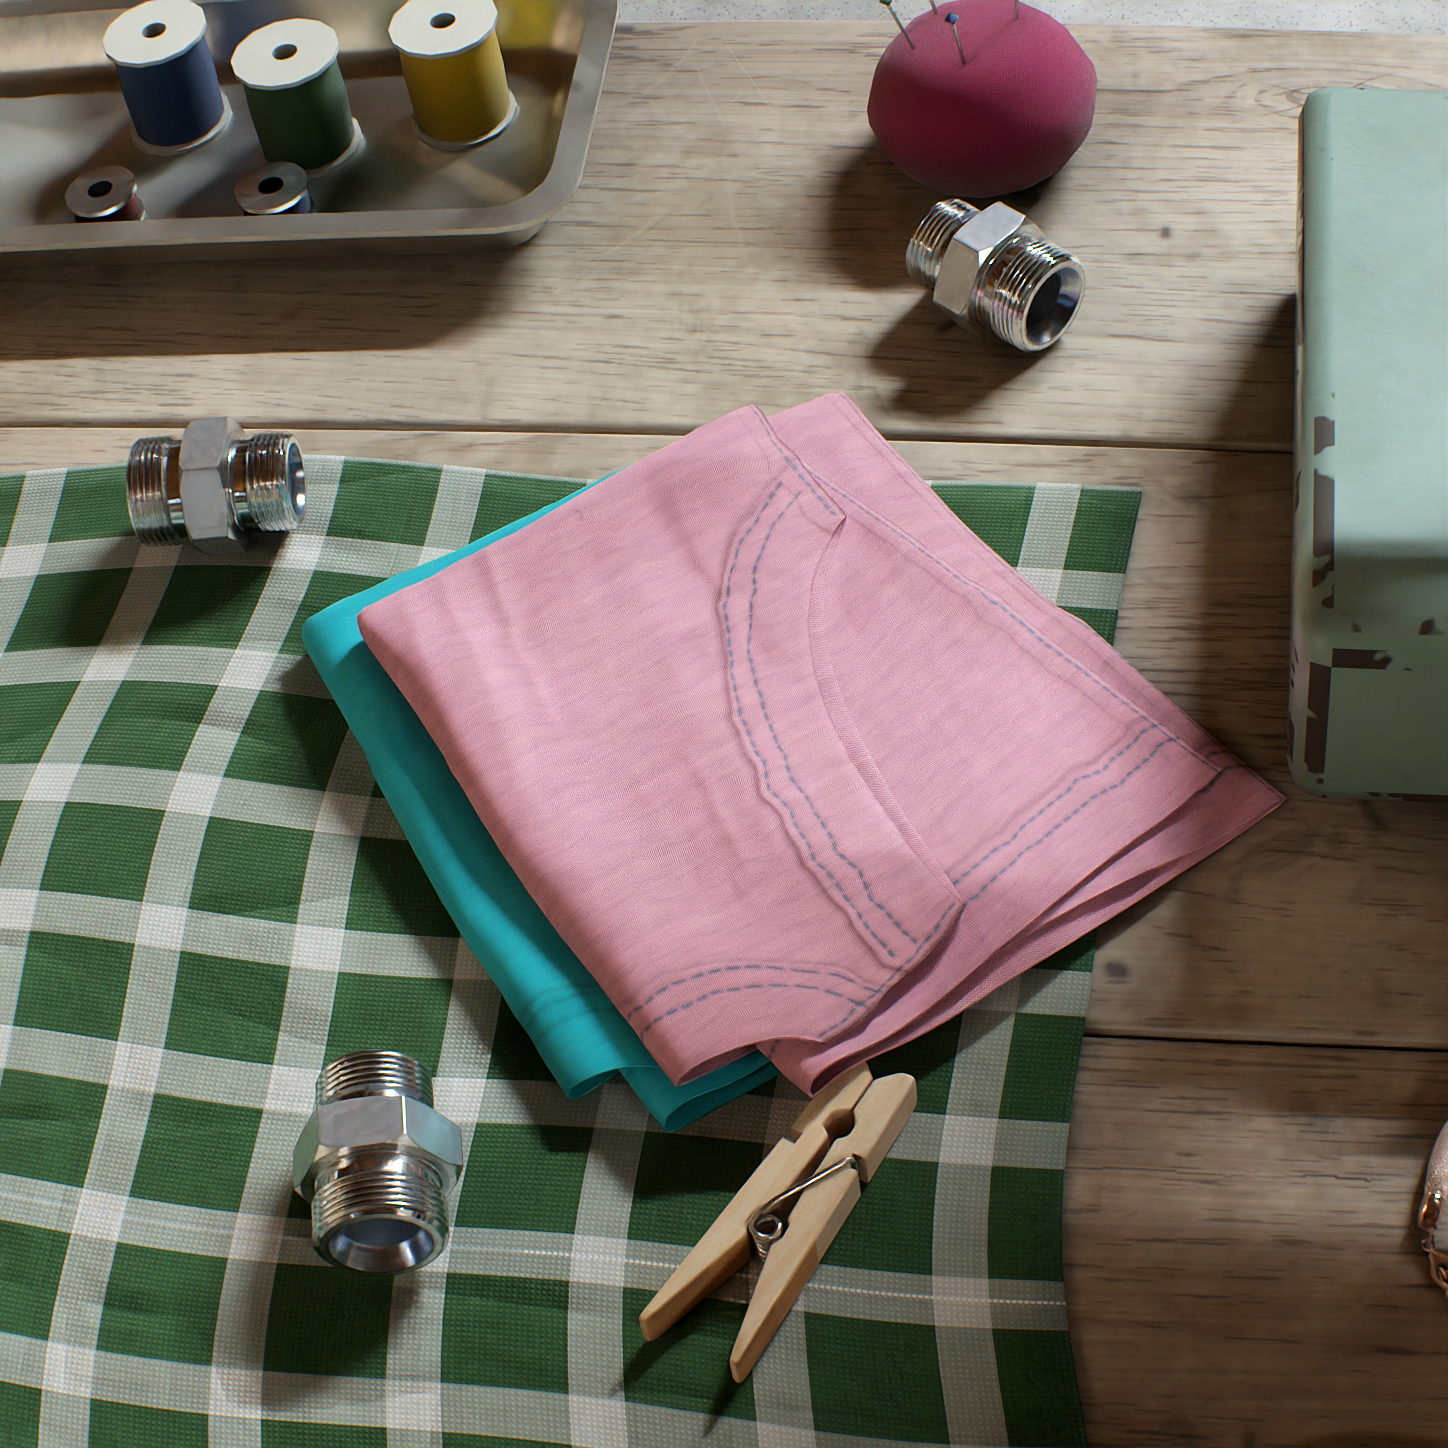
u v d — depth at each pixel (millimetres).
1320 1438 530
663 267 755
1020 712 633
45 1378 568
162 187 796
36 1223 592
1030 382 713
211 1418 558
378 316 756
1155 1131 577
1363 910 605
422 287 762
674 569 662
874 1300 560
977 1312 555
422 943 627
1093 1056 590
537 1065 604
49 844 656
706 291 747
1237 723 640
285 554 704
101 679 686
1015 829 612
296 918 635
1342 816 621
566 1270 572
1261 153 759
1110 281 733
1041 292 720
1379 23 1960
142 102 793
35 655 693
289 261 775
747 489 674
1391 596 577
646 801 622
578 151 755
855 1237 569
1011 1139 579
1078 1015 595
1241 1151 572
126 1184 596
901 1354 551
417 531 703
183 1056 615
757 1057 594
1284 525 675
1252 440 693
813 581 658
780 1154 571
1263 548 671
